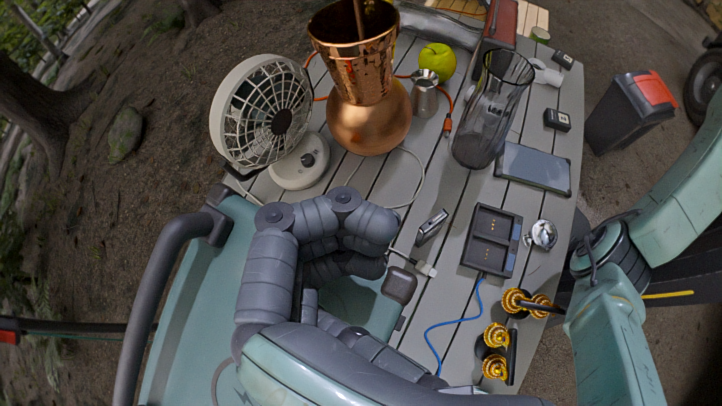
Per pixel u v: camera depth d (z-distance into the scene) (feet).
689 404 2.128
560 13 5.083
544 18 2.971
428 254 1.344
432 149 1.500
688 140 3.741
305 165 1.407
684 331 2.700
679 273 0.832
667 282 0.922
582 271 0.883
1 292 2.160
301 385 0.210
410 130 1.546
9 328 0.296
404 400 0.217
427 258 1.339
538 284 1.243
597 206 3.602
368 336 0.464
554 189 1.338
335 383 0.217
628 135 2.982
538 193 1.376
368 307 0.623
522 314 1.185
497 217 1.312
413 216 1.404
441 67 1.405
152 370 0.605
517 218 1.271
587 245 0.855
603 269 0.770
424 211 1.406
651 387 0.307
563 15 5.055
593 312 0.631
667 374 2.550
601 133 3.476
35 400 2.636
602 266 0.790
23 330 0.385
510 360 0.920
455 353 1.197
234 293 0.657
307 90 1.123
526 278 1.259
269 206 0.383
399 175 1.472
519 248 1.306
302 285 0.480
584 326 0.637
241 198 0.767
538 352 3.142
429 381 0.356
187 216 0.579
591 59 4.529
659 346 2.766
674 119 3.934
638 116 2.484
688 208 0.523
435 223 1.049
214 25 5.652
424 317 1.260
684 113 3.963
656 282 1.012
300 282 0.427
